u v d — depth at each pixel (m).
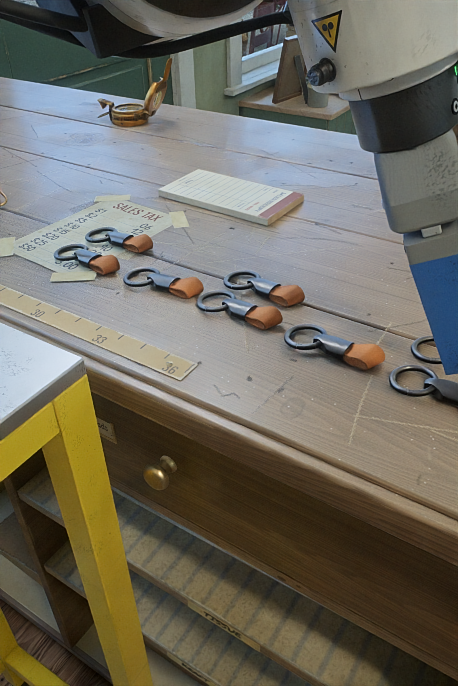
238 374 0.466
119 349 0.495
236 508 0.527
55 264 0.615
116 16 0.254
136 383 0.468
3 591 1.196
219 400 0.443
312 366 0.472
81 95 1.172
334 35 0.272
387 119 0.301
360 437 0.409
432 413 0.426
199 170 0.800
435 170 0.301
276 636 0.659
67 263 0.617
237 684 0.789
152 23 0.242
